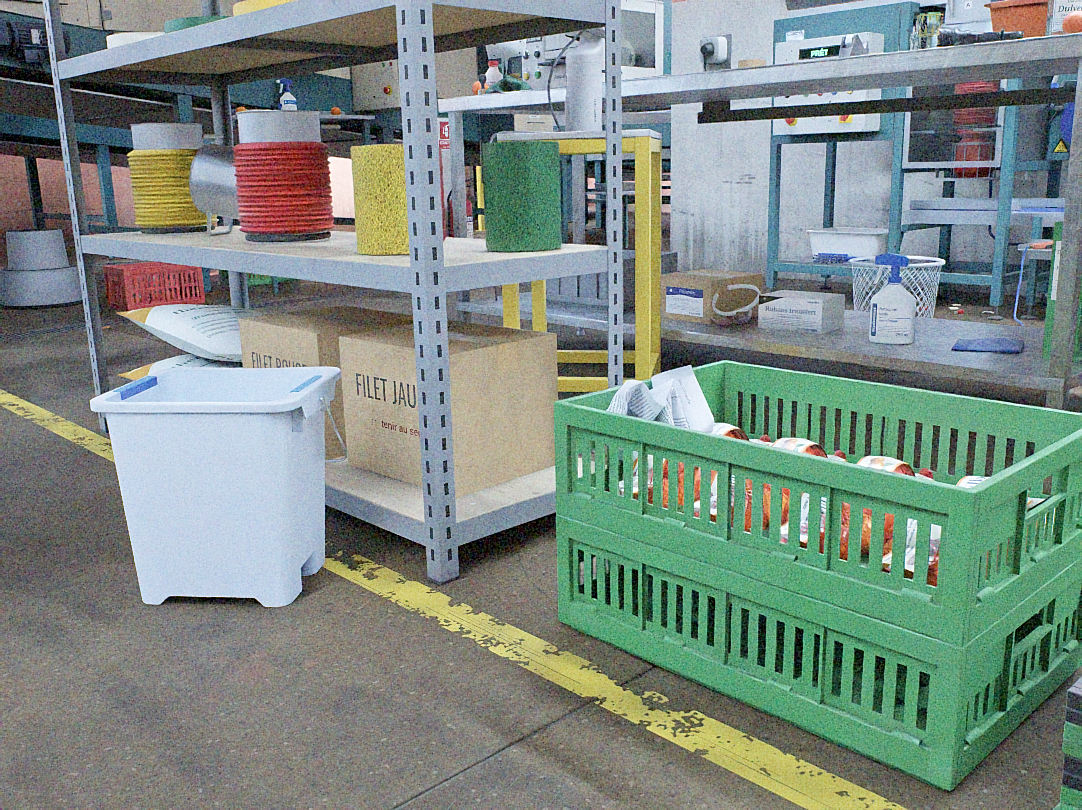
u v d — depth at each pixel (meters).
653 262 2.832
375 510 1.765
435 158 1.510
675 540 1.290
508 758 1.168
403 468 1.874
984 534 1.041
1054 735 1.187
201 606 1.599
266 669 1.391
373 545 1.840
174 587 1.594
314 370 1.725
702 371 1.621
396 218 1.743
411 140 1.495
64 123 2.495
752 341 2.703
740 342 2.732
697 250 6.220
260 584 1.577
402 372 1.820
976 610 1.037
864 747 1.137
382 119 6.353
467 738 1.211
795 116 3.232
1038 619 1.359
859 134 4.436
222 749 1.201
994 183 4.853
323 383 1.632
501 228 1.758
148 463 1.538
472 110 3.531
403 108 1.495
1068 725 0.968
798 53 4.437
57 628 1.533
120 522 1.994
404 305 5.045
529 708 1.275
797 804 1.072
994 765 1.132
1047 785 1.094
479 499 1.770
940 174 5.036
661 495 1.306
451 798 1.097
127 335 4.317
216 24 1.860
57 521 2.009
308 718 1.264
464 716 1.260
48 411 2.951
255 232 2.099
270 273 1.883
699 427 1.484
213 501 1.545
